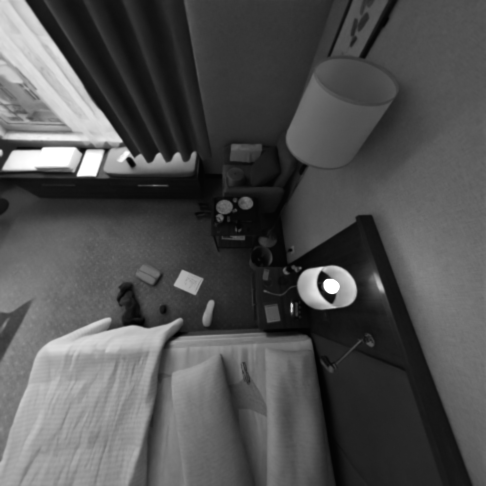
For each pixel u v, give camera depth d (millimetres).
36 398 951
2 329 1570
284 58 1206
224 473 804
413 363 529
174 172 1714
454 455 454
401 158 603
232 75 1287
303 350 1091
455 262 462
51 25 861
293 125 718
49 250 1864
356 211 824
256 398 1025
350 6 826
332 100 539
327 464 864
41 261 1816
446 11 472
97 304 1690
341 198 935
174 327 1300
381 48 675
